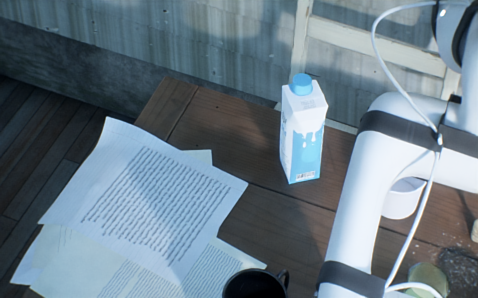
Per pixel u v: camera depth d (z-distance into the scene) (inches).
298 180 54.55
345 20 83.56
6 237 90.67
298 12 73.73
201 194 53.73
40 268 49.53
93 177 54.72
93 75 102.05
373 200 35.96
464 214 53.14
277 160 55.99
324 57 87.01
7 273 87.50
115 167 55.13
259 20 87.84
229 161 55.84
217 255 50.50
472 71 35.06
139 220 52.15
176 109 59.11
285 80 90.73
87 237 51.20
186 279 49.29
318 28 73.97
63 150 99.57
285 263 50.27
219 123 58.26
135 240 51.10
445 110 36.69
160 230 51.65
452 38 39.62
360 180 35.96
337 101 89.51
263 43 88.99
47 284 48.85
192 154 56.17
